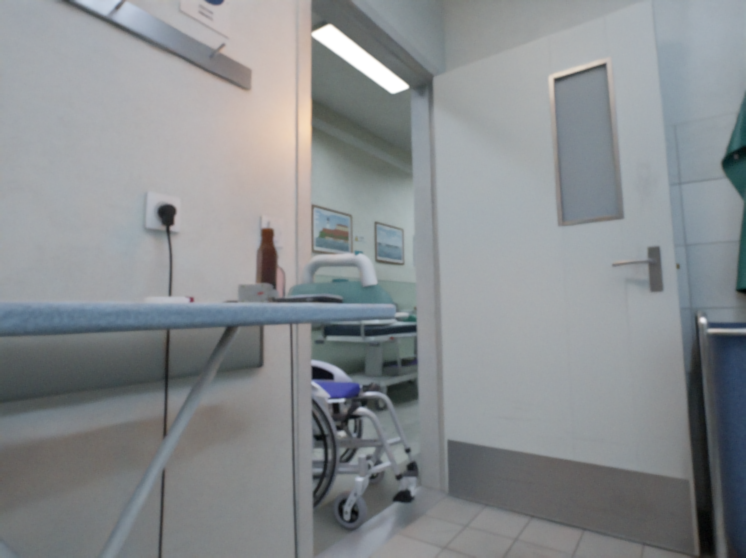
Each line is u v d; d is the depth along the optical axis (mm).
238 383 1180
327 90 4343
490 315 2032
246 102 1269
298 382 1353
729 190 1706
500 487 1948
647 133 1708
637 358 1677
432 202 2300
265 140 1320
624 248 1729
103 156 935
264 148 1315
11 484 768
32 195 825
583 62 1865
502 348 1988
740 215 1682
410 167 6025
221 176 1182
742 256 1557
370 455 2264
